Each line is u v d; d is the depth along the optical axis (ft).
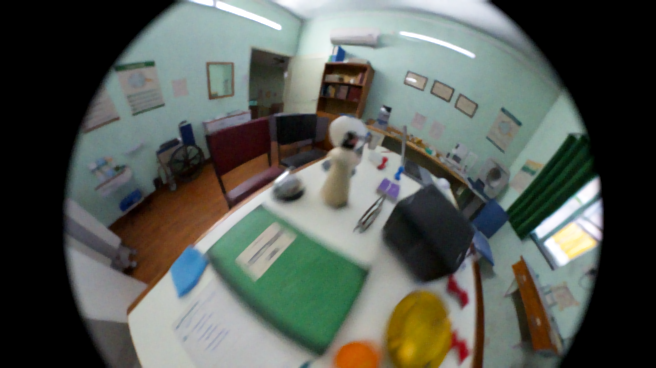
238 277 0.549
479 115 2.676
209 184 4.359
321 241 0.802
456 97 2.894
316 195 1.143
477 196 4.195
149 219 2.323
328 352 0.441
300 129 2.982
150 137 1.694
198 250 0.590
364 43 2.888
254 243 0.698
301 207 1.022
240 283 0.533
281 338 0.448
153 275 1.482
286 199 1.006
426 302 0.598
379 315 0.603
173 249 2.240
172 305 0.318
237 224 0.748
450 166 4.341
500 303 1.736
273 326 0.445
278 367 0.339
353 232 0.959
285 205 1.005
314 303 0.564
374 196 1.302
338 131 1.076
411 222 0.582
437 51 1.812
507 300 1.532
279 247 0.720
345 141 0.761
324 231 0.918
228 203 2.151
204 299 0.434
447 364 0.342
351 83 4.547
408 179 1.839
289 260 0.685
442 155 5.253
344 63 3.807
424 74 3.008
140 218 2.117
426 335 0.490
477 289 3.093
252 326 0.445
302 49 4.138
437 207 0.638
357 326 0.552
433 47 1.758
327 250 0.770
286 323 0.471
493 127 2.486
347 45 3.347
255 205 0.948
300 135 3.102
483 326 1.845
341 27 2.502
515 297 1.300
